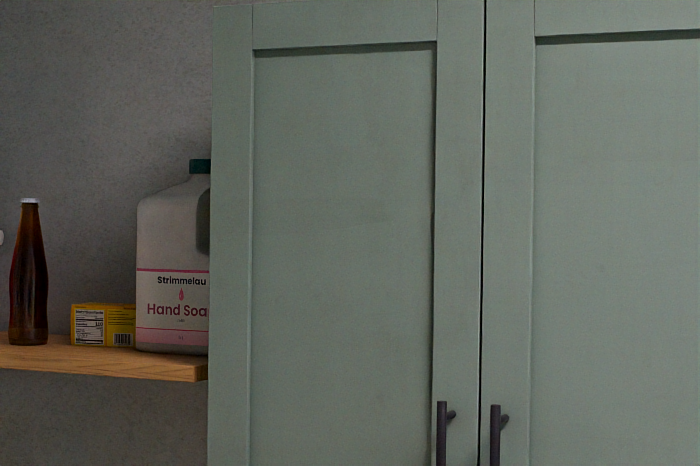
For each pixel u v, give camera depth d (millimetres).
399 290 1645
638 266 1522
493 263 1586
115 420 2195
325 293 1687
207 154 2121
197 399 2129
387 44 1651
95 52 2210
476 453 1595
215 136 1744
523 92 1570
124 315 2015
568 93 1556
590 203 1545
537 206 1572
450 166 1608
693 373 1496
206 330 1899
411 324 1638
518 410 1573
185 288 1912
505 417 1567
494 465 1540
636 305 1523
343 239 1676
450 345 1609
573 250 1554
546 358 1567
